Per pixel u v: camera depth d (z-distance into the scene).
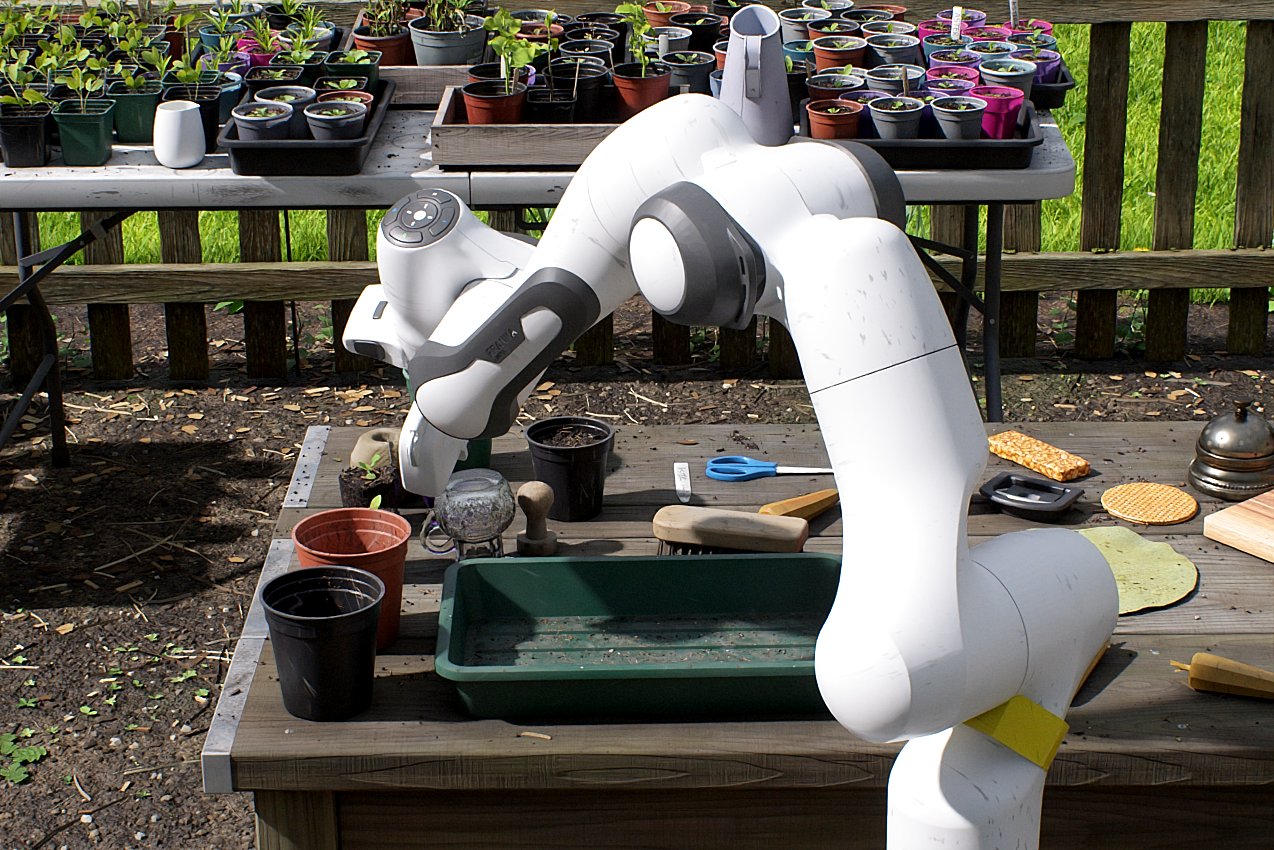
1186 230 5.448
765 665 2.413
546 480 2.829
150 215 6.504
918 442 1.940
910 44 4.594
